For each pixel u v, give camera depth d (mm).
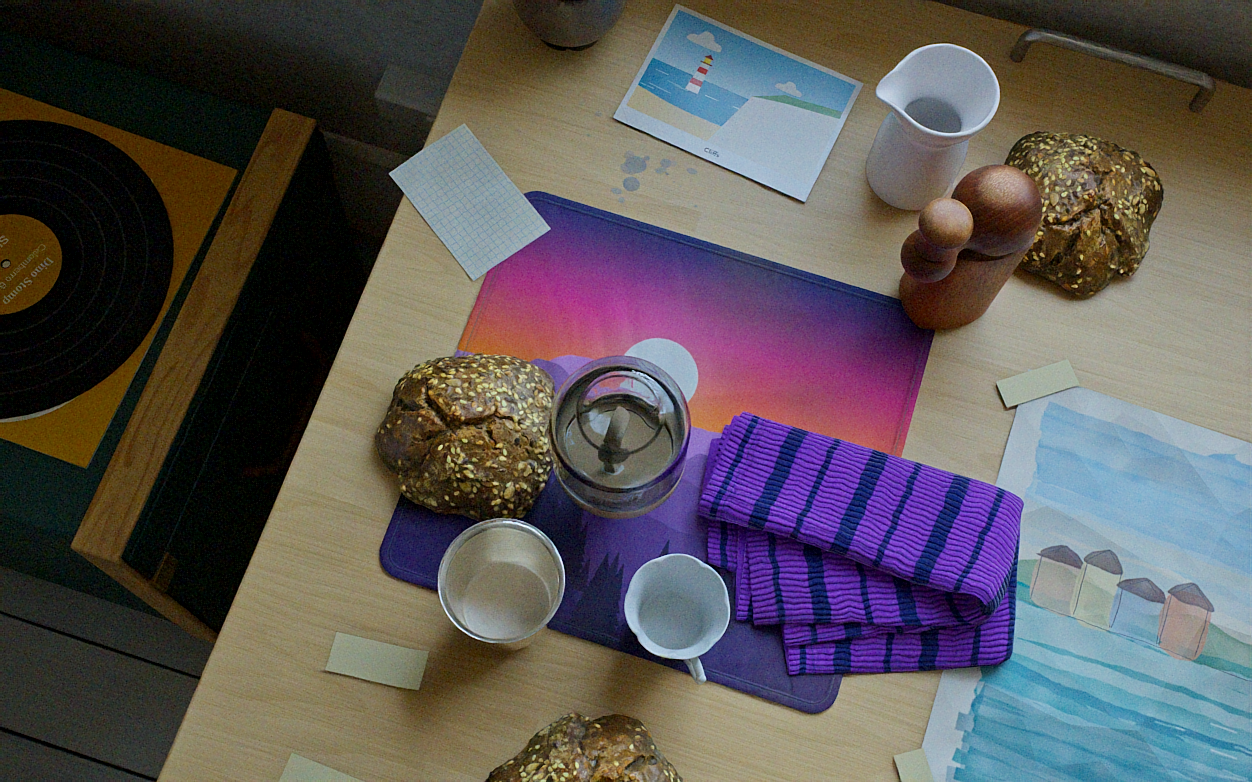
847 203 1014
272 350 1476
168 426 1295
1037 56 1057
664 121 1030
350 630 905
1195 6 1034
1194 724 897
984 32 1063
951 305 944
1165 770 887
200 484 1391
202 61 1595
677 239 999
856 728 893
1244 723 898
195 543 1429
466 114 1030
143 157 1388
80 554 1276
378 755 880
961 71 944
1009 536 899
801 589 900
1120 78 1052
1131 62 1017
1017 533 905
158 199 1371
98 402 1304
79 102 1410
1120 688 903
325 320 1623
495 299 980
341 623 907
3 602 1667
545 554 853
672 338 974
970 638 898
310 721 886
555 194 1010
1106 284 990
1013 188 855
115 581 1448
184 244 1358
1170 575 928
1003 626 899
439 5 1340
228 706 888
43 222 1360
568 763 847
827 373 968
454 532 926
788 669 900
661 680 900
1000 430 960
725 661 902
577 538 926
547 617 825
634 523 931
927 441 956
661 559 863
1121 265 987
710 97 1038
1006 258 888
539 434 919
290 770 875
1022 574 926
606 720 877
